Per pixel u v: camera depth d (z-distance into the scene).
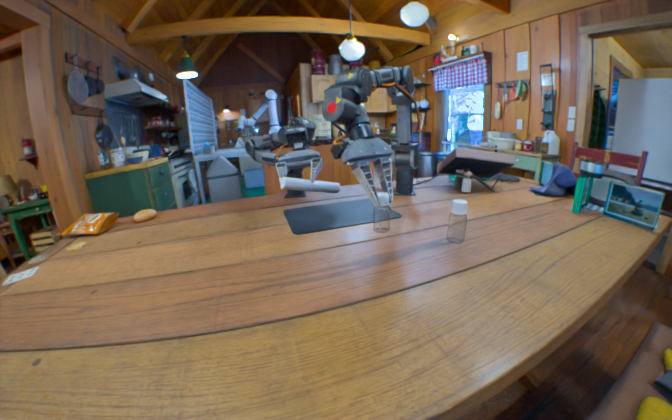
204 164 4.284
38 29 0.971
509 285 0.336
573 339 0.940
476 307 0.302
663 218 0.502
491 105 2.784
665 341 0.387
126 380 0.204
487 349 0.234
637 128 1.531
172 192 2.439
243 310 0.330
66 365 0.204
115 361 0.225
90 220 0.656
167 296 0.358
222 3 4.011
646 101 1.383
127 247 0.548
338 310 0.325
